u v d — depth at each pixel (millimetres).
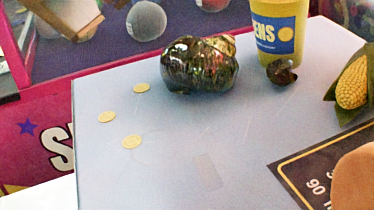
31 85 711
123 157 424
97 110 517
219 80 464
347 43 572
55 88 720
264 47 517
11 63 665
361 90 388
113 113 501
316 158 372
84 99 548
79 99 551
